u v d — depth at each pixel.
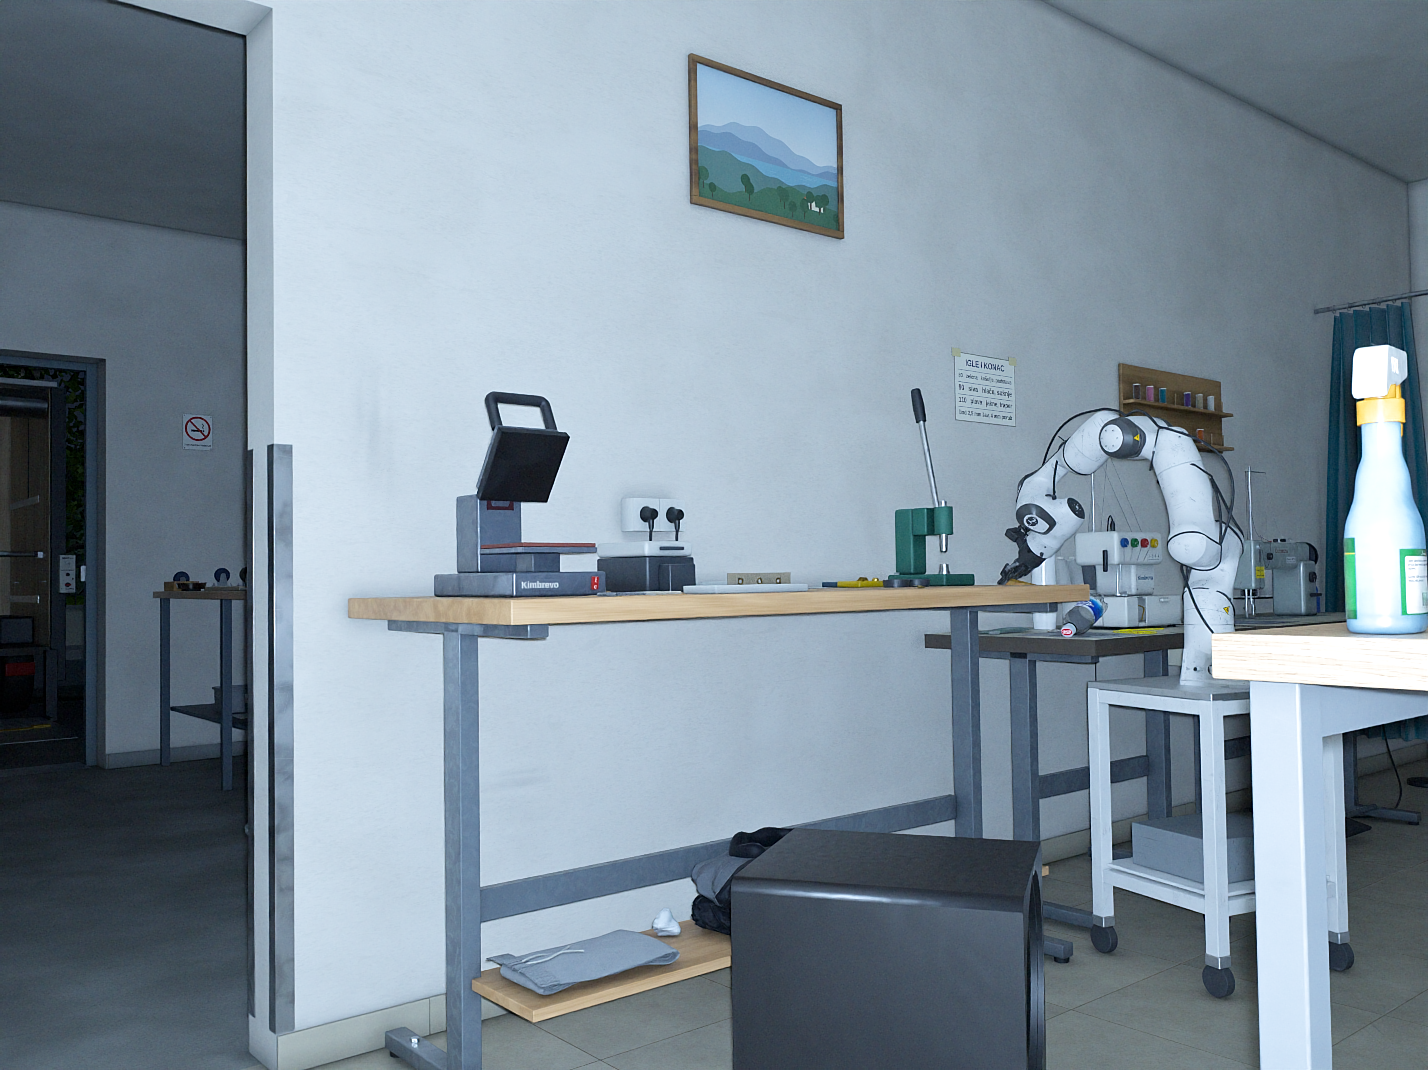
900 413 3.461
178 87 4.570
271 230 2.323
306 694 2.326
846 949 1.880
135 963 2.950
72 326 6.061
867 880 1.919
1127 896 3.426
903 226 3.496
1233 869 2.716
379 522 2.433
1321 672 0.891
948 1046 1.826
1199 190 4.609
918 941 1.844
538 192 2.701
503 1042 2.411
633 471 2.845
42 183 5.634
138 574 6.221
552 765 2.675
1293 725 0.926
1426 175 5.811
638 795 2.823
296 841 2.304
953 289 3.634
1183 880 2.746
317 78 2.380
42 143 5.126
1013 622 3.770
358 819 2.384
